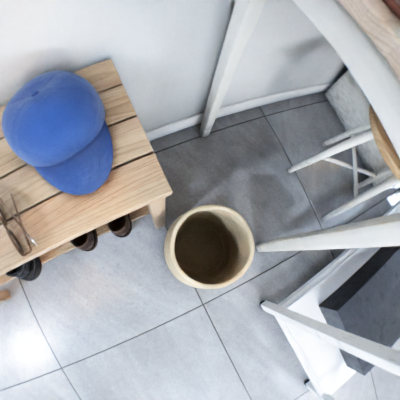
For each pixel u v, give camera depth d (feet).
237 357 2.720
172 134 2.870
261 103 3.055
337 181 3.202
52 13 0.839
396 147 0.818
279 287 2.890
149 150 1.301
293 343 2.396
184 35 1.439
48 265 2.482
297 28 1.710
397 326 2.228
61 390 2.337
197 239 2.755
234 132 3.007
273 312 2.431
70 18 0.927
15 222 1.139
